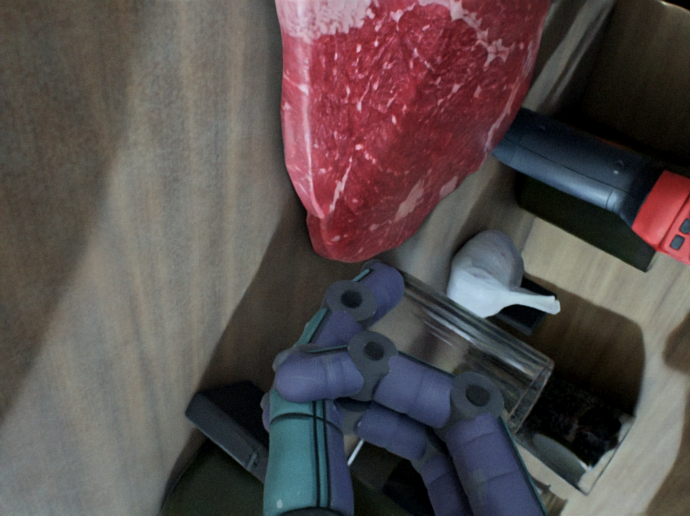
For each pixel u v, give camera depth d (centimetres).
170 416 27.5
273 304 29.7
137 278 21.6
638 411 62.7
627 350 60.3
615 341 60.6
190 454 30.6
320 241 27.0
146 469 28.1
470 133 32.8
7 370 19.2
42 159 16.6
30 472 22.3
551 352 65.9
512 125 39.0
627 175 36.9
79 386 22.0
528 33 32.6
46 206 17.4
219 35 19.2
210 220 23.1
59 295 19.3
